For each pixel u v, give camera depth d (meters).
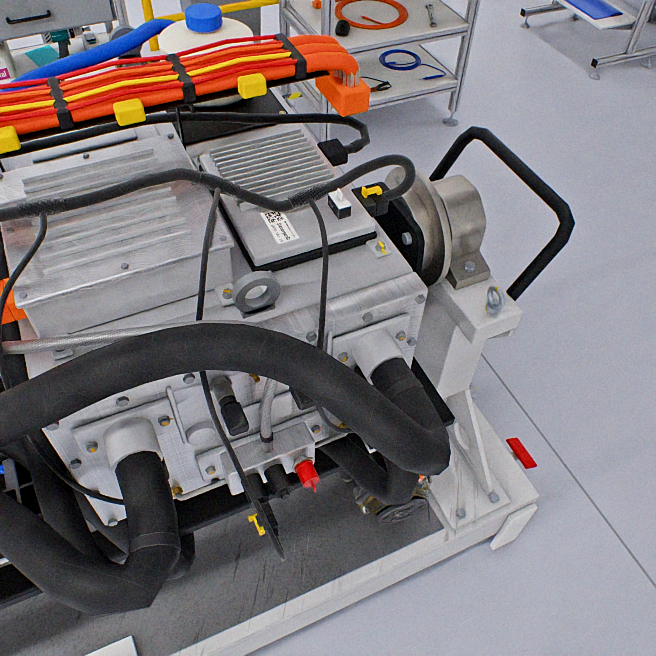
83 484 0.731
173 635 1.343
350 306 0.725
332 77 0.850
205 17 0.900
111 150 0.785
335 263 0.769
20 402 0.558
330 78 0.849
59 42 2.829
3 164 0.874
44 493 0.724
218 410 0.740
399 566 1.479
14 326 0.893
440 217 1.105
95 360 0.569
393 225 1.183
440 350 1.345
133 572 0.564
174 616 1.368
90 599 0.552
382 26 2.649
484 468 1.530
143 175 0.755
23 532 0.586
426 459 0.615
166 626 1.354
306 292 0.737
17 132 0.685
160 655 1.317
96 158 0.774
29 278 0.642
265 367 0.597
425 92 2.888
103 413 0.651
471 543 1.633
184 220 0.700
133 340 0.582
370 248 0.781
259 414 0.733
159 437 0.728
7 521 0.593
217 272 0.713
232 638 1.345
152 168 0.755
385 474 0.887
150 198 0.728
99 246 0.675
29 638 1.327
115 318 0.696
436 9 2.790
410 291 0.743
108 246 0.675
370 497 1.422
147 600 0.564
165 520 0.600
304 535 1.495
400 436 0.600
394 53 3.065
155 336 0.584
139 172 0.750
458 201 1.167
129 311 0.698
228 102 0.962
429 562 1.583
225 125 0.944
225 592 1.405
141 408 0.664
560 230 1.146
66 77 0.733
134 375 0.574
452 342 1.291
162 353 0.576
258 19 3.077
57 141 0.840
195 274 0.701
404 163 0.799
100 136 0.902
